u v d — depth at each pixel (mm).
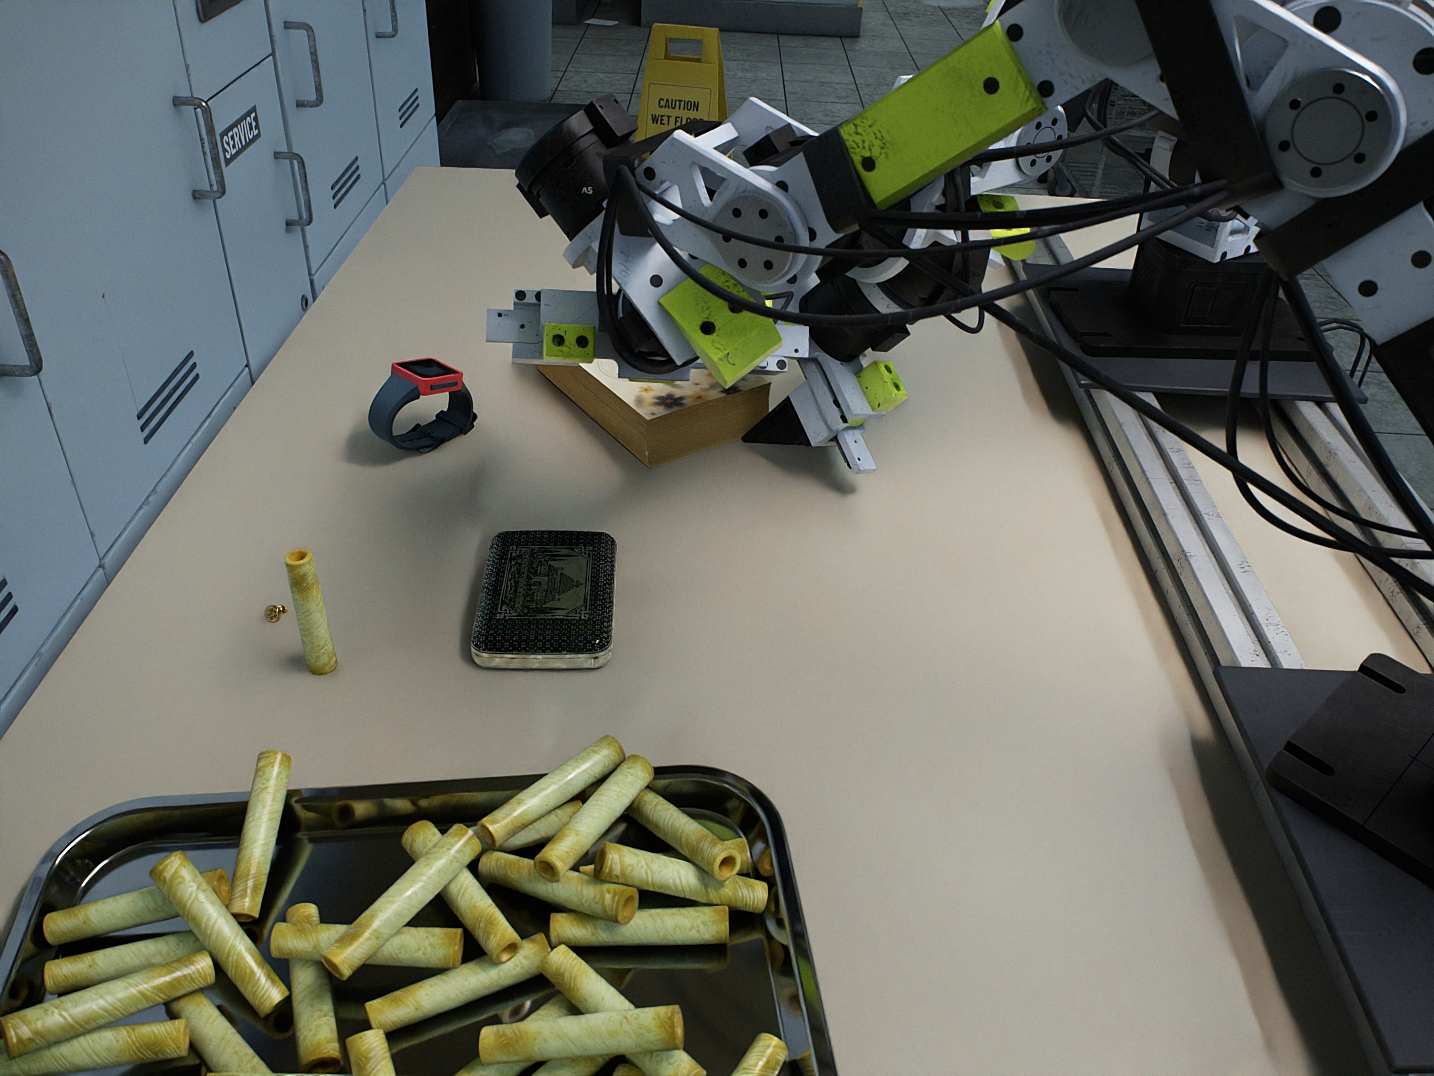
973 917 524
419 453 824
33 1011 417
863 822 567
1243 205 413
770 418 824
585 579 680
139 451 1119
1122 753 611
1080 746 615
